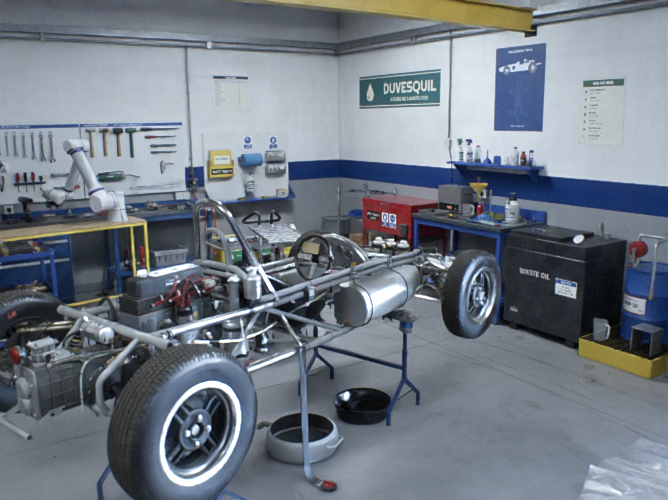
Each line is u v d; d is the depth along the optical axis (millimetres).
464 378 4534
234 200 7695
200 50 7236
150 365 2070
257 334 2932
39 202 6525
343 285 3482
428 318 5927
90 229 5703
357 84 8026
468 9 3942
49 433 3756
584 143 5400
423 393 4293
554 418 3897
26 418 3949
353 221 7695
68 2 6365
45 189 6025
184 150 7324
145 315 2669
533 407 4054
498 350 5077
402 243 4250
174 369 2039
